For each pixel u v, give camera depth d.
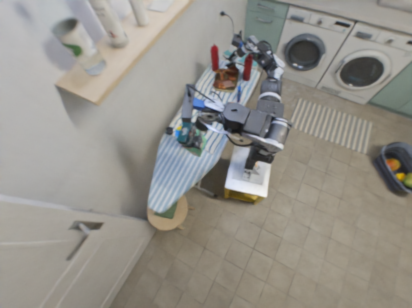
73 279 0.905
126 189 1.274
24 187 0.654
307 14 1.635
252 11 1.844
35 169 0.665
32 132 0.607
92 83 0.594
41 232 0.625
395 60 1.605
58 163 0.740
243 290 1.516
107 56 0.642
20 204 0.521
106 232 0.994
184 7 0.744
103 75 0.606
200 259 1.628
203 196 1.846
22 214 0.538
